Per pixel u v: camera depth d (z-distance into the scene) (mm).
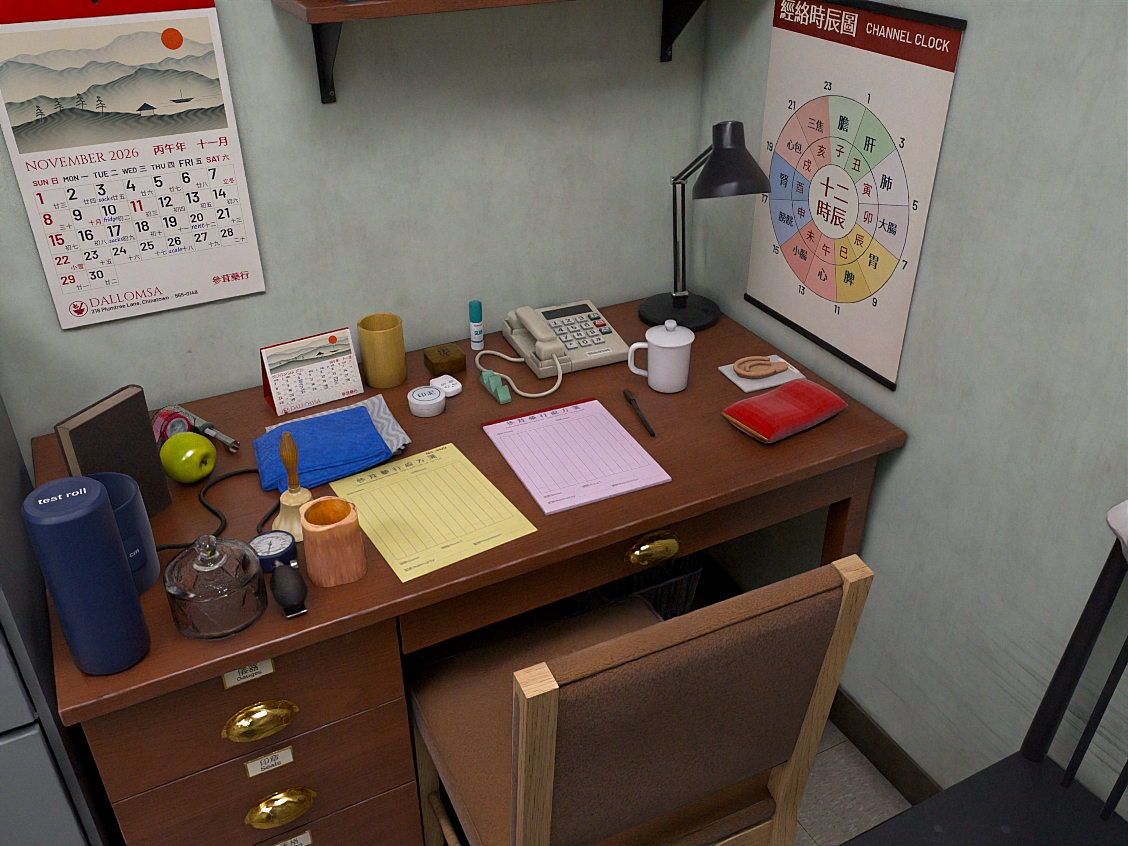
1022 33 1308
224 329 1750
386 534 1442
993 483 1543
